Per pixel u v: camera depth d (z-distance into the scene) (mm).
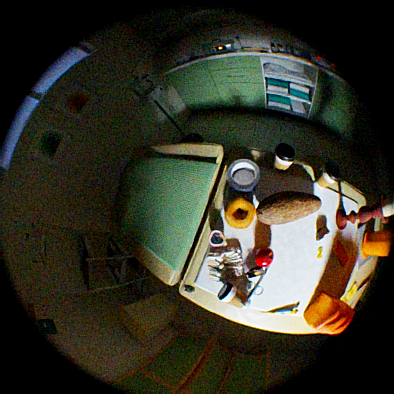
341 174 515
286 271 251
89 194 787
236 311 281
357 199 126
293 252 257
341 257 136
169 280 420
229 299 254
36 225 288
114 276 887
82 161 639
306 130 773
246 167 361
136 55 394
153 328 580
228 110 1310
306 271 214
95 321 463
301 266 230
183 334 739
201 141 1342
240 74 625
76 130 473
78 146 554
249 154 388
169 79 912
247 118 1156
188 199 430
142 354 358
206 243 391
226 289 271
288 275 244
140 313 698
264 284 272
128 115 832
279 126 951
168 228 440
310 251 226
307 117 664
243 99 972
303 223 260
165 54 604
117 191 580
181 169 477
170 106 1192
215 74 731
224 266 338
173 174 488
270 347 391
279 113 932
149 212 503
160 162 550
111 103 615
